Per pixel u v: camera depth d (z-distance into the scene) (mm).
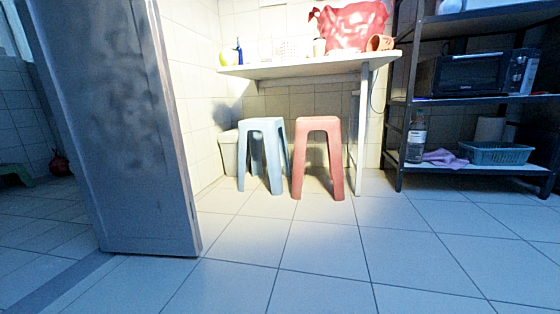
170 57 1082
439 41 1295
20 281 714
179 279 687
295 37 1478
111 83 617
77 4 564
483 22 1022
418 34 967
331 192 1246
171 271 721
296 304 582
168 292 641
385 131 1483
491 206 1009
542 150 1144
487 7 915
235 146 1494
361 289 617
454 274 650
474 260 698
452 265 683
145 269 736
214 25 1493
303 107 1604
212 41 1470
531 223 869
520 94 1047
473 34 1236
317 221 964
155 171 685
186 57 1204
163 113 614
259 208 1107
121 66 598
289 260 742
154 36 560
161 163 673
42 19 588
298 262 730
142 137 655
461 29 1122
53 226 1042
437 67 1036
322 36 1061
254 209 1100
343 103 1529
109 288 667
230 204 1167
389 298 585
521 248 739
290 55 981
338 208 1065
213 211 1102
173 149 644
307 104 1591
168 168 666
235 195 1275
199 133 1337
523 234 808
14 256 840
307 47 1478
